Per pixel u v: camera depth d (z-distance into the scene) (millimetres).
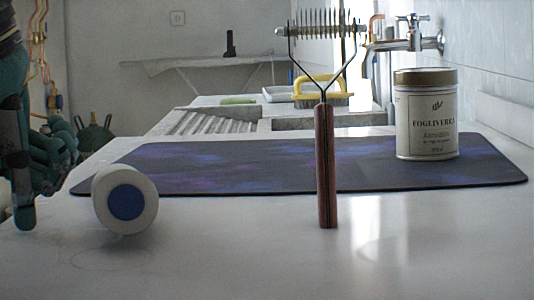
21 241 616
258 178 850
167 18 4809
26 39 3890
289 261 556
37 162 684
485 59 1223
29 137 696
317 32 640
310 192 775
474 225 622
